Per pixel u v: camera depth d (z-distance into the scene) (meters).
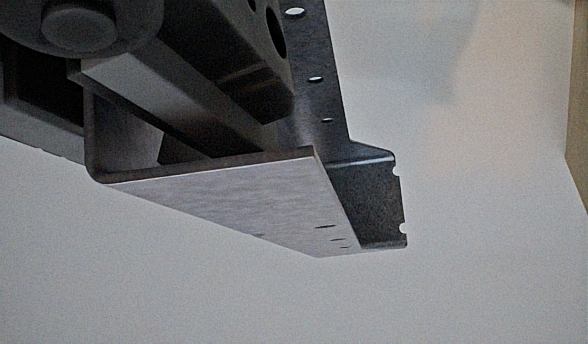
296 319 0.473
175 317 0.521
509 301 0.402
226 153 0.071
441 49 0.369
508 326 0.407
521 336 0.406
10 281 0.589
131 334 0.548
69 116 0.055
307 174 0.057
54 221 0.542
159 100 0.054
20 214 0.556
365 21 0.382
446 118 0.381
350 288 0.445
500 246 0.393
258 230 0.105
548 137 0.361
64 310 0.573
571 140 0.329
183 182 0.055
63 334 0.583
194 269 0.497
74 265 0.549
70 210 0.531
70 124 0.055
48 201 0.537
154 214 0.496
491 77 0.363
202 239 0.485
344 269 0.443
